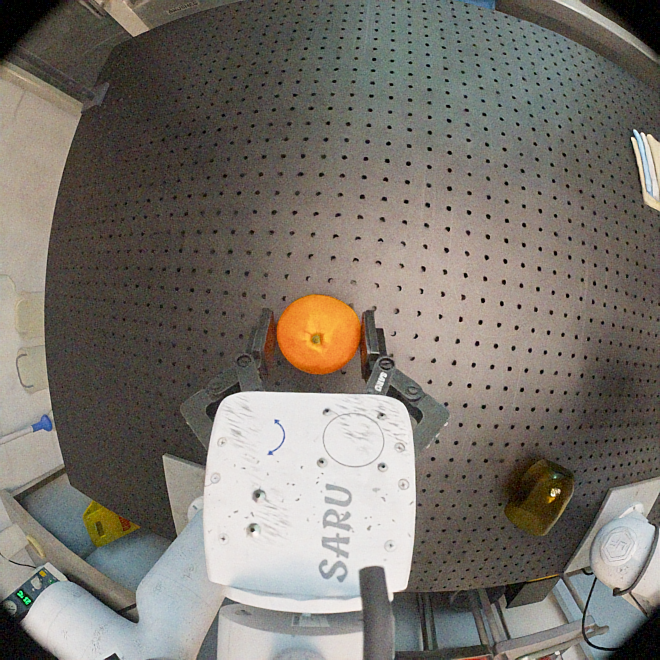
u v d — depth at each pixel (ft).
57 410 1.351
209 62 1.014
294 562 0.287
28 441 2.336
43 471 2.514
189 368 1.183
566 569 1.033
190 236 1.112
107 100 1.098
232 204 1.078
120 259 1.167
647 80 0.714
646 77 0.697
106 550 3.189
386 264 1.037
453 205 0.983
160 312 1.163
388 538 0.318
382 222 1.022
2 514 1.595
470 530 1.106
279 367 1.121
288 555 0.293
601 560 0.455
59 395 1.330
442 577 1.152
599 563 0.456
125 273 1.169
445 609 3.142
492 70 0.871
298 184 1.041
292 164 1.035
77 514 3.007
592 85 0.777
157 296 1.157
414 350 1.057
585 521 1.027
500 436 1.048
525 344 1.002
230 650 0.190
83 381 1.278
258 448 0.402
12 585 1.237
